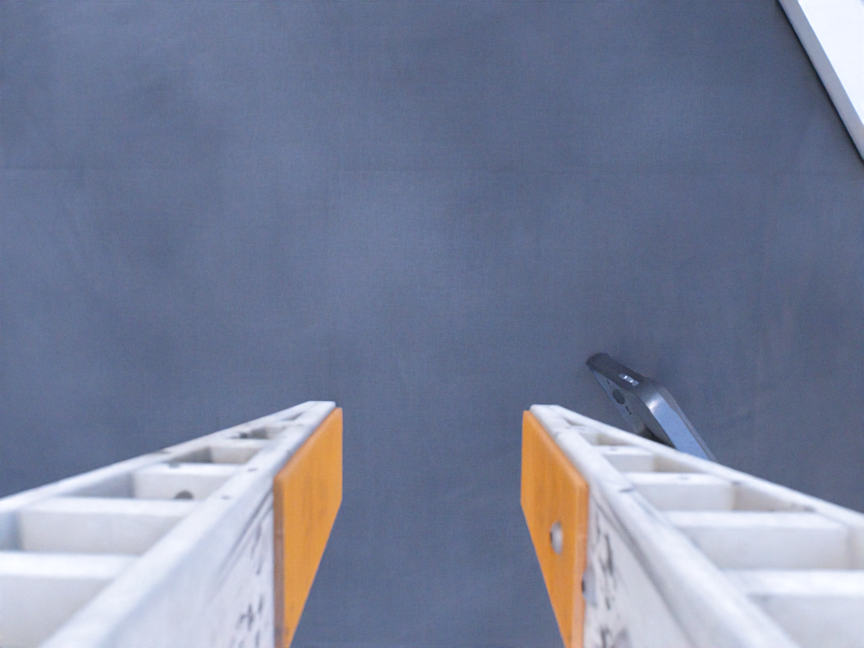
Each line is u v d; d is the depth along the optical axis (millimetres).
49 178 556
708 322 550
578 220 547
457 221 549
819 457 556
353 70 542
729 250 545
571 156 543
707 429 557
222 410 567
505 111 541
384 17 538
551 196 546
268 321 560
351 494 570
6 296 564
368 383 562
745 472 559
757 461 558
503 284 552
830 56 500
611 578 56
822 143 537
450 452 564
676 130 539
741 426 556
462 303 554
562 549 72
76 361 567
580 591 65
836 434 554
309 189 551
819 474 557
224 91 546
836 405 553
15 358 568
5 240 561
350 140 547
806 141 537
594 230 547
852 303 546
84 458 574
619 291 550
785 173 539
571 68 537
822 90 533
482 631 576
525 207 547
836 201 540
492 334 556
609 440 84
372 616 577
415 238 551
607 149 542
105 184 555
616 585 54
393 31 539
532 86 539
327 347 560
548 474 81
